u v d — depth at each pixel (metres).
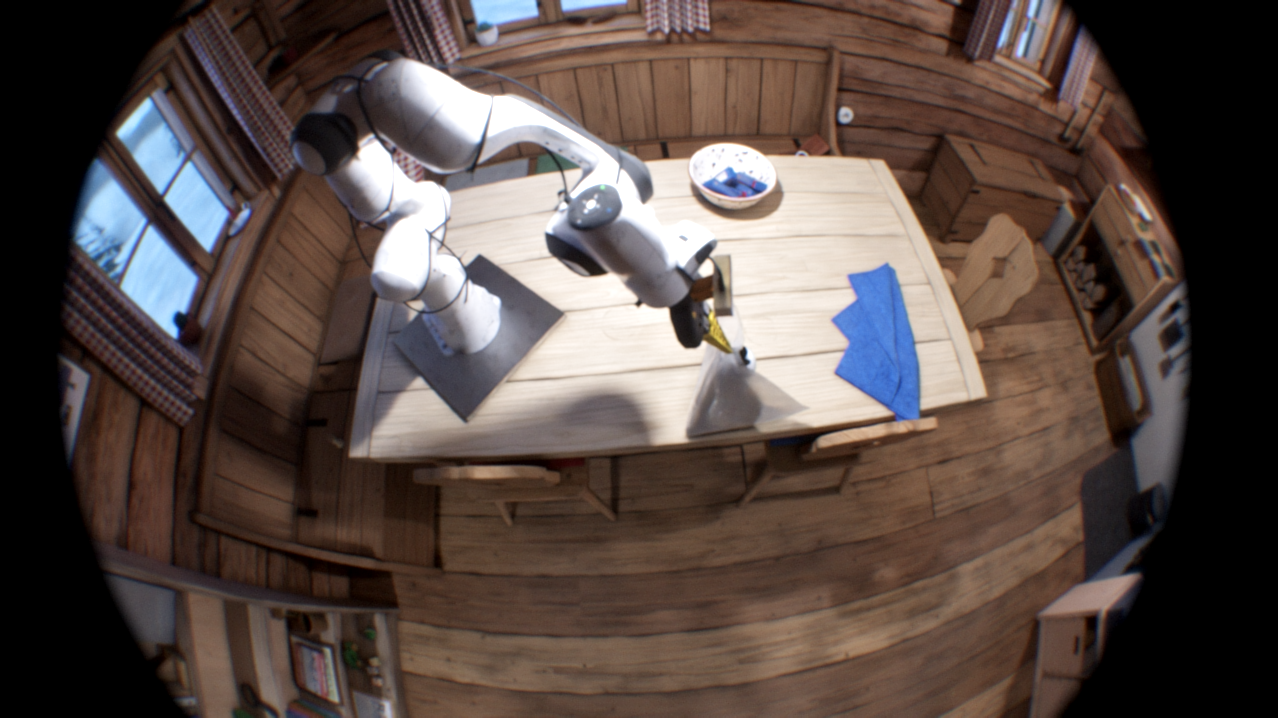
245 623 0.738
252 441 1.092
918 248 1.090
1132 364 1.281
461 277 0.898
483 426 0.983
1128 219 1.004
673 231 0.629
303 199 1.421
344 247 1.701
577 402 0.988
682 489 1.621
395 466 1.375
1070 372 1.565
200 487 0.810
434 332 1.009
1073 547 1.154
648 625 1.408
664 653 1.354
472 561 1.557
